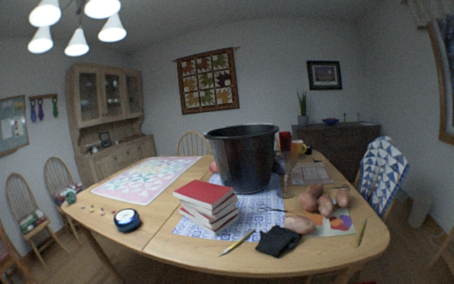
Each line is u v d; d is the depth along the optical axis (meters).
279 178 0.808
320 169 0.819
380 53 1.405
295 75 2.121
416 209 0.736
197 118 2.526
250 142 0.598
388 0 0.797
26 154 0.782
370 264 0.678
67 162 1.392
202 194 0.509
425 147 0.855
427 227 0.596
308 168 0.859
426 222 0.653
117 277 0.719
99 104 1.687
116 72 1.945
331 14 1.674
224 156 0.649
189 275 0.939
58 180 1.149
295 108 2.222
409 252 0.536
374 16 1.214
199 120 2.527
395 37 0.998
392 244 0.726
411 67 0.905
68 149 1.426
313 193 0.554
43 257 0.564
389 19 0.960
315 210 0.506
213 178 0.900
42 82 0.959
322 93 2.095
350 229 0.368
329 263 0.283
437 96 0.611
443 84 0.494
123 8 1.174
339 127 1.738
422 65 0.723
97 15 0.417
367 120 2.014
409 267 0.417
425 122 0.841
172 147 2.722
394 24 0.916
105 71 1.734
